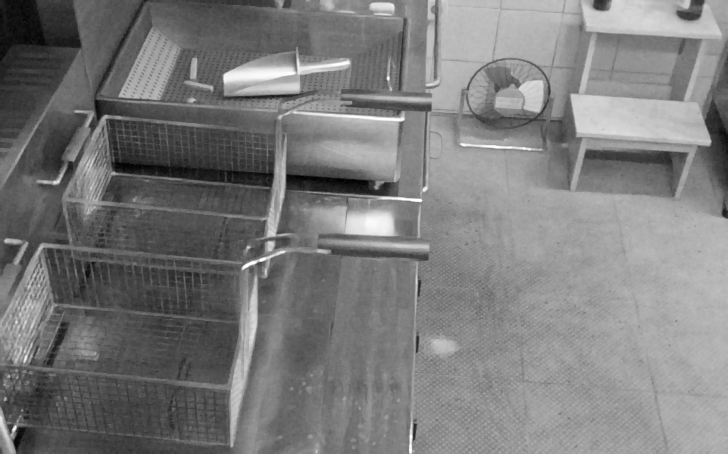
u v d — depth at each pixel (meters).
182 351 1.274
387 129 1.482
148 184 1.461
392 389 1.239
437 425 2.266
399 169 1.540
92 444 1.156
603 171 3.054
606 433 2.264
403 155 1.647
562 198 2.942
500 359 2.430
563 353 2.453
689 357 2.457
